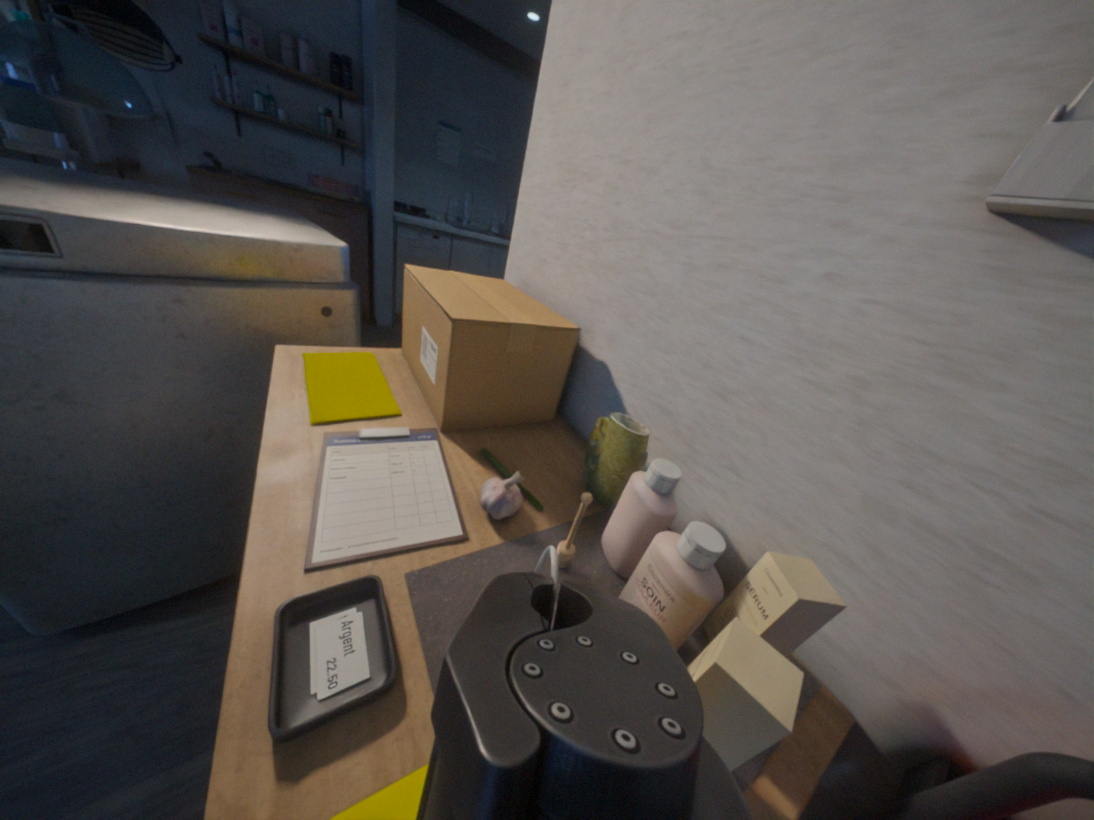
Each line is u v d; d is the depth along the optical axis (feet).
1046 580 0.785
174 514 2.647
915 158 0.903
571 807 0.184
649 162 1.602
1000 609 0.844
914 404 0.940
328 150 8.772
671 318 1.568
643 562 1.069
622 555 1.284
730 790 0.231
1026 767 0.629
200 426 2.467
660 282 1.603
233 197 7.340
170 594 2.953
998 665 0.853
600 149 1.860
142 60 6.069
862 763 1.100
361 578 1.033
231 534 3.030
